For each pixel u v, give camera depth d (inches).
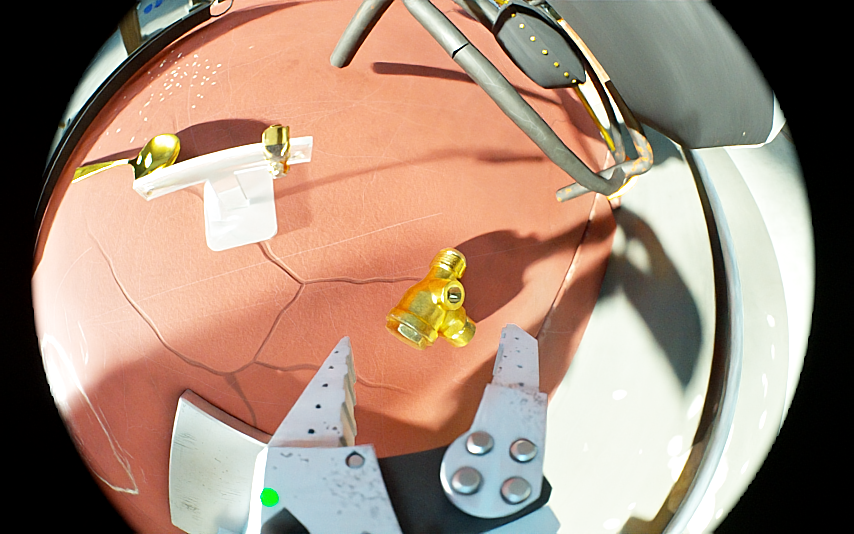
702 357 4.49
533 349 3.54
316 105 4.78
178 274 3.31
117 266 2.31
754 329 2.43
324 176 4.93
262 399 4.05
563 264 9.18
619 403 6.49
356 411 5.05
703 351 4.59
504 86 2.97
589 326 10.41
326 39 4.74
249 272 4.14
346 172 5.18
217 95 3.47
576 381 8.79
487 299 7.00
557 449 6.93
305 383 4.56
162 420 2.54
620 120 25.62
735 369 2.35
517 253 7.72
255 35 3.63
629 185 11.68
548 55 4.01
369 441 5.12
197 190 3.51
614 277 11.18
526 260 7.94
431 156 6.27
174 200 3.22
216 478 2.63
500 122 7.79
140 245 2.74
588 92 41.35
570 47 4.21
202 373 3.42
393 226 5.70
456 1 4.58
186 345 3.30
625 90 2.74
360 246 5.31
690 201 8.89
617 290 10.46
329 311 4.93
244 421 3.75
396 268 5.70
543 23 3.61
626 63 2.02
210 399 3.42
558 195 8.63
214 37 2.91
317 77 4.73
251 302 4.14
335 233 5.05
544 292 8.42
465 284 6.63
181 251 3.36
